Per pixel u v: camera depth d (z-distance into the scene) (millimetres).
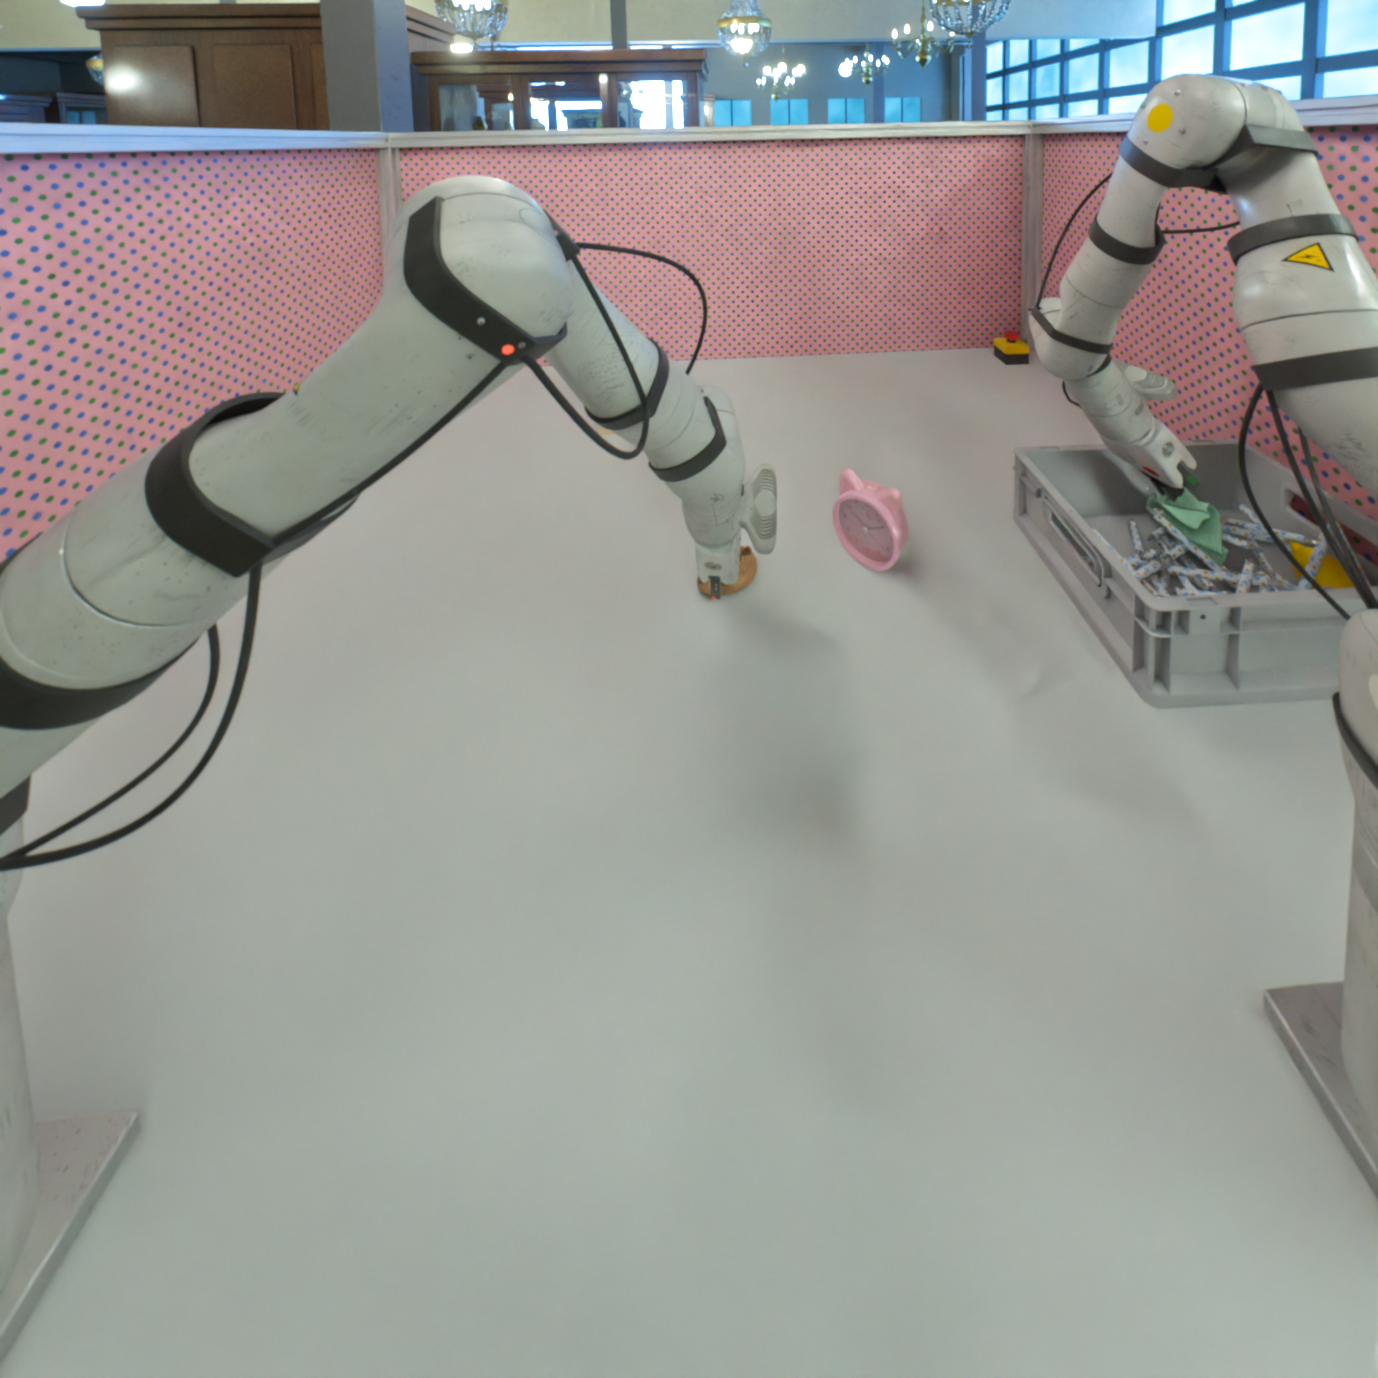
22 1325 280
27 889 448
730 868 452
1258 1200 307
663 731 558
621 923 421
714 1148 326
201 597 242
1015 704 577
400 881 448
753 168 1485
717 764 528
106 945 416
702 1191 313
